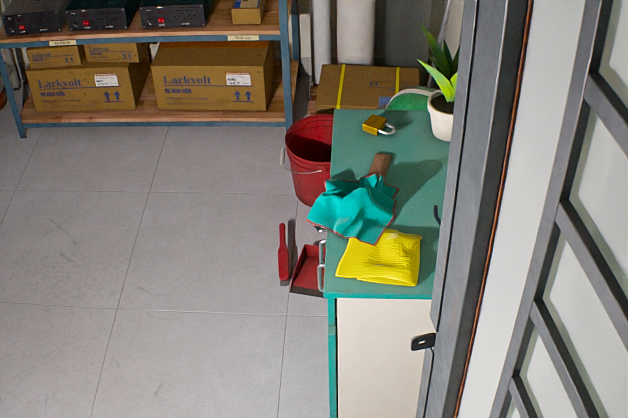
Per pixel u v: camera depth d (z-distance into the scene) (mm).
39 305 2767
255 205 3116
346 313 1685
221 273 2869
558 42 726
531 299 857
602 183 690
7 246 2980
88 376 2549
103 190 3198
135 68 3376
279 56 3656
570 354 814
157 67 3255
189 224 3049
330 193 1794
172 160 3320
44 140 3445
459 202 1025
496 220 972
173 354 2615
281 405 2470
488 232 991
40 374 2551
